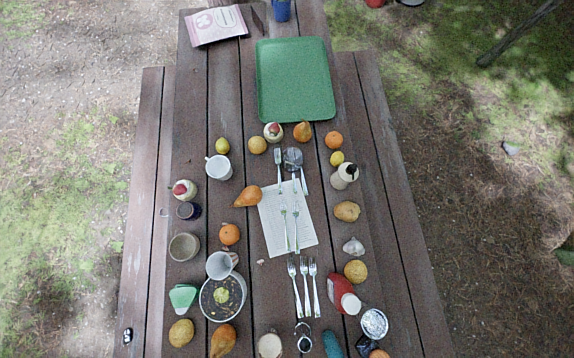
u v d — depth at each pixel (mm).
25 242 1403
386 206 1046
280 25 949
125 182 1517
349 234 700
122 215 1454
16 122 1651
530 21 1432
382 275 959
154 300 930
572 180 1528
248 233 724
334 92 852
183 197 694
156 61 1814
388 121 1177
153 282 949
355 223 710
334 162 724
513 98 1717
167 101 1210
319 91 851
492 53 1690
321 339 618
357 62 1288
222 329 577
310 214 718
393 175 1090
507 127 1646
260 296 648
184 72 878
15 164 1554
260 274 666
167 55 1833
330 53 906
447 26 1927
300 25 950
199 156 775
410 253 985
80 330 1266
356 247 642
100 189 1503
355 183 748
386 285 948
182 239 673
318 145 788
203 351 609
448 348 882
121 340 888
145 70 1269
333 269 670
